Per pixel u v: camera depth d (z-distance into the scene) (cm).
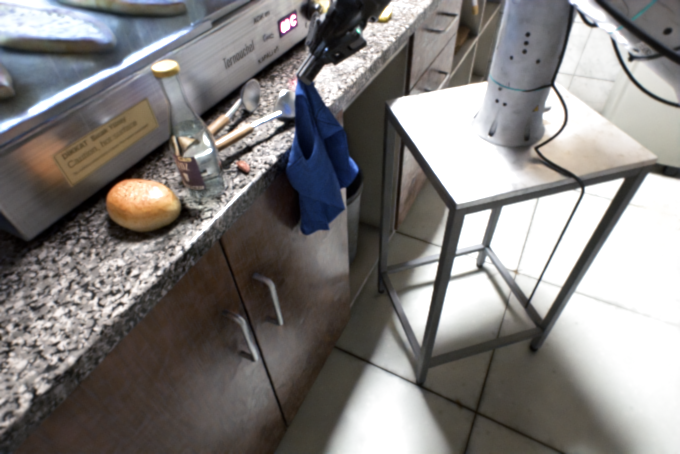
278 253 80.9
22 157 50.7
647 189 198.4
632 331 149.0
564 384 136.8
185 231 56.7
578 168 85.5
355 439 127.2
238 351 78.8
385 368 142.1
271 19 83.4
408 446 125.4
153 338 56.4
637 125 192.2
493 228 153.3
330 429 129.4
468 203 80.4
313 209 78.5
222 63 75.0
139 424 59.6
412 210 194.0
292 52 93.7
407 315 155.9
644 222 183.9
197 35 68.9
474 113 99.7
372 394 136.2
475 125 95.2
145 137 65.2
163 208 55.4
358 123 140.4
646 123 190.0
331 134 67.3
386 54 94.9
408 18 104.7
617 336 147.8
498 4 223.7
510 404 132.9
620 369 139.8
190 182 58.3
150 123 65.2
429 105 104.0
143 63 61.6
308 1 92.7
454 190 82.3
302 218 81.8
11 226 52.8
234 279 70.4
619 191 94.9
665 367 139.9
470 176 85.0
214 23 72.6
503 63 83.0
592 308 155.7
